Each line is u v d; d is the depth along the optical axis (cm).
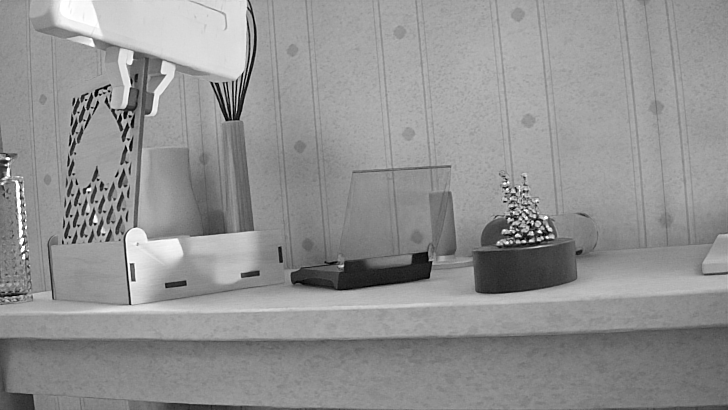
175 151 88.3
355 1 90.6
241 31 72.6
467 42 86.0
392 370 55.4
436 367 54.3
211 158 98.4
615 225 81.0
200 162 99.0
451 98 86.9
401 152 89.3
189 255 67.3
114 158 67.6
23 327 63.0
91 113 71.6
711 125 77.0
